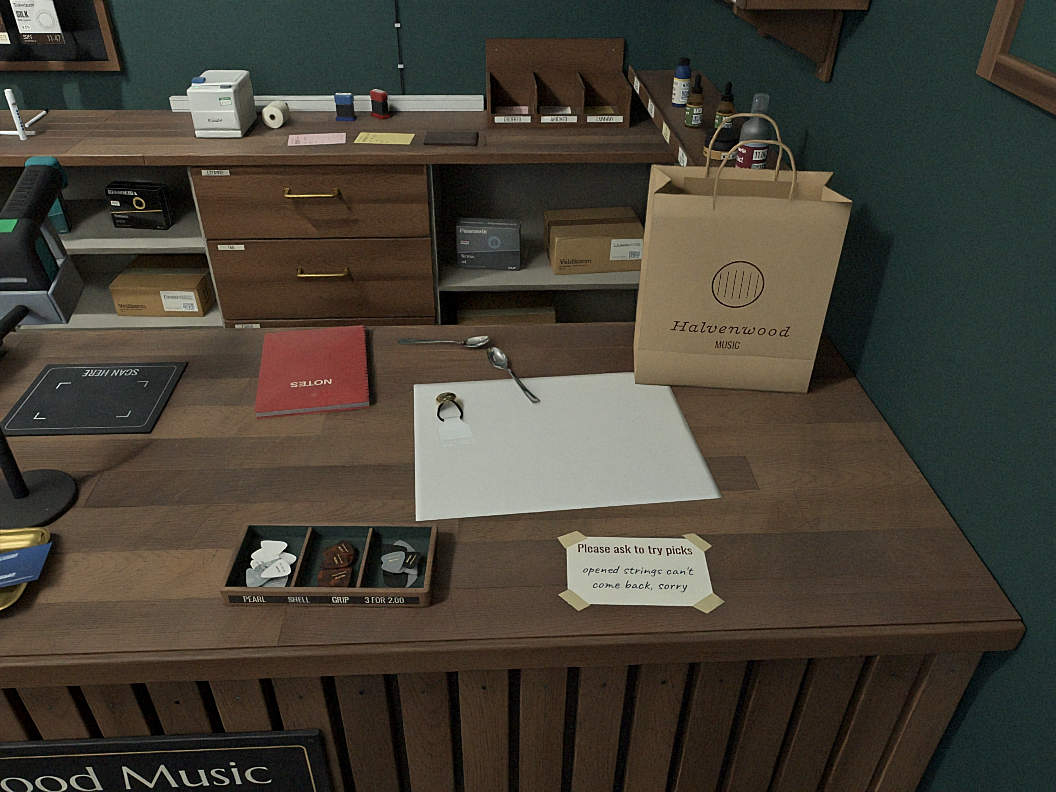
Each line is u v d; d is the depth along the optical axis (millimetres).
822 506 969
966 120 917
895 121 1074
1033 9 787
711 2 1915
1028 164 814
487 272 2478
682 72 1695
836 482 1005
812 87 1341
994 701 887
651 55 2433
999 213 861
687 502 972
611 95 2478
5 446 905
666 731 917
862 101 1166
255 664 791
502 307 2682
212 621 818
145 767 887
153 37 2332
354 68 2408
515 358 1230
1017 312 836
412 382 1173
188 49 2355
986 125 881
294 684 836
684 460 1036
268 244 2277
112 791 909
